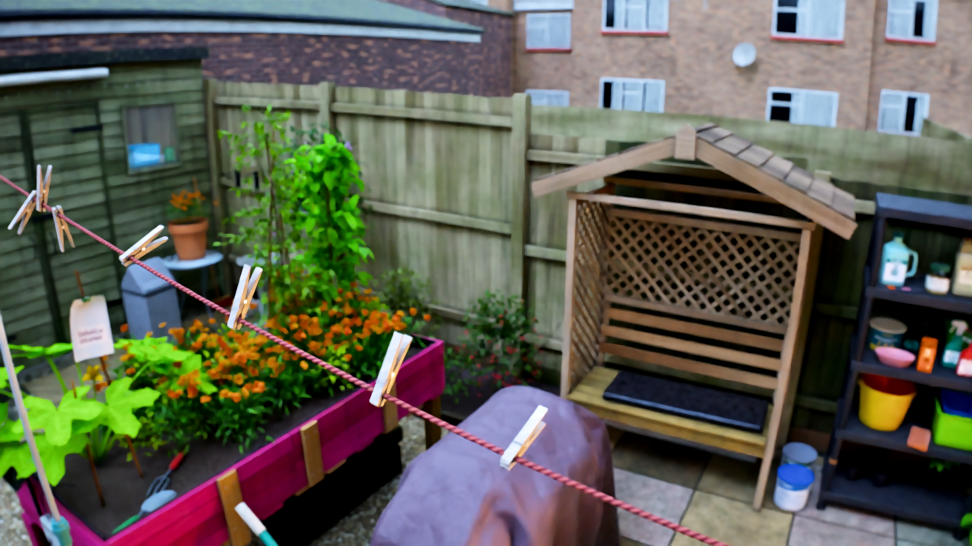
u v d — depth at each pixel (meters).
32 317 4.813
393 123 5.089
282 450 2.459
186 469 2.304
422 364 3.277
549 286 4.754
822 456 4.031
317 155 3.211
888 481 3.457
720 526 3.368
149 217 5.768
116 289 5.540
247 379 2.732
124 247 5.570
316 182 3.358
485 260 4.980
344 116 5.322
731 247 3.749
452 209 5.012
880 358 3.138
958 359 2.975
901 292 2.968
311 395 2.931
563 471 2.337
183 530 2.048
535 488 2.218
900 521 3.281
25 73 4.438
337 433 2.752
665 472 3.885
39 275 4.832
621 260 4.125
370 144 5.255
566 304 3.763
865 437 3.220
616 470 3.917
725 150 3.055
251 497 2.332
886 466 3.447
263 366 2.718
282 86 5.607
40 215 4.755
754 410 3.607
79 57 4.761
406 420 4.242
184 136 5.964
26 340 4.773
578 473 2.408
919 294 2.938
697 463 3.970
